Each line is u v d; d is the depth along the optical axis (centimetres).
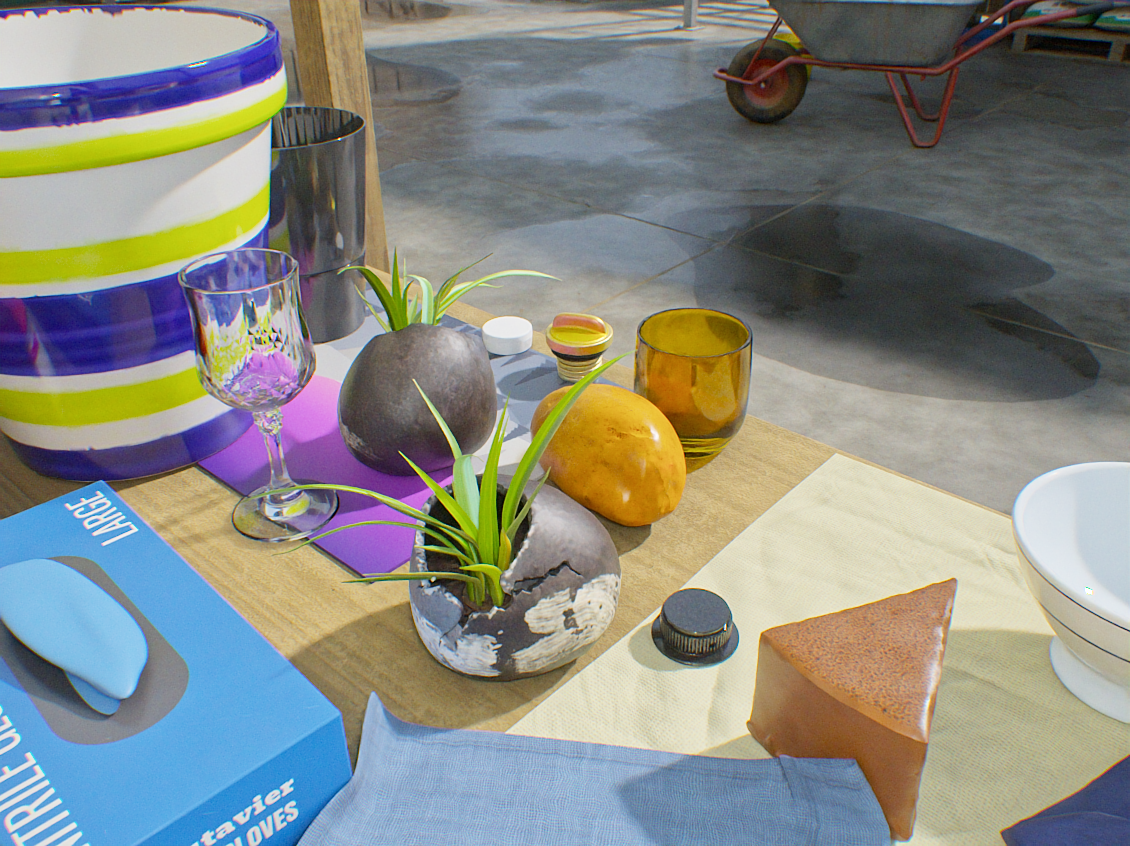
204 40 70.2
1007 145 439.1
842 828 42.1
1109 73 554.0
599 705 49.0
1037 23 397.2
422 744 47.0
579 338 74.7
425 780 45.2
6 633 44.8
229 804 38.0
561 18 742.4
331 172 75.6
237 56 55.7
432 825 43.1
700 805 43.8
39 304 56.4
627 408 59.4
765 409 246.3
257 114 58.2
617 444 58.2
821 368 264.3
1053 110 488.7
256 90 57.8
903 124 472.3
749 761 45.5
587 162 428.2
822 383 257.2
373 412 61.7
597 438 58.7
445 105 518.3
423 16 757.8
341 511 62.9
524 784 44.9
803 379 259.2
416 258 335.8
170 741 39.4
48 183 52.1
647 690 49.8
